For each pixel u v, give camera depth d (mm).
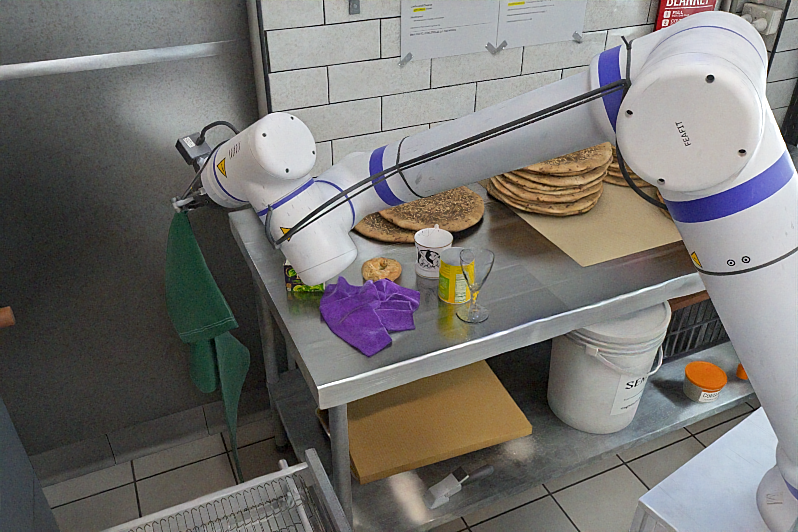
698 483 1177
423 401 1999
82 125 1704
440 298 1523
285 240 1011
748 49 707
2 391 1982
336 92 1817
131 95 1717
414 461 1813
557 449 1920
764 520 1110
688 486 1171
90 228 1846
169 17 1662
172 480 2213
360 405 1984
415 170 1023
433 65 1897
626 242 1727
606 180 2001
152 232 1927
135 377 2150
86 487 2188
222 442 2348
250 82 1827
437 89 1942
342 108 1848
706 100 637
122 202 1846
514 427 1915
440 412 1962
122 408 2189
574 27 2025
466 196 1882
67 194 1774
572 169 1750
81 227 1834
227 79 1797
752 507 1136
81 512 2110
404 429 1907
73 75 1638
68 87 1647
